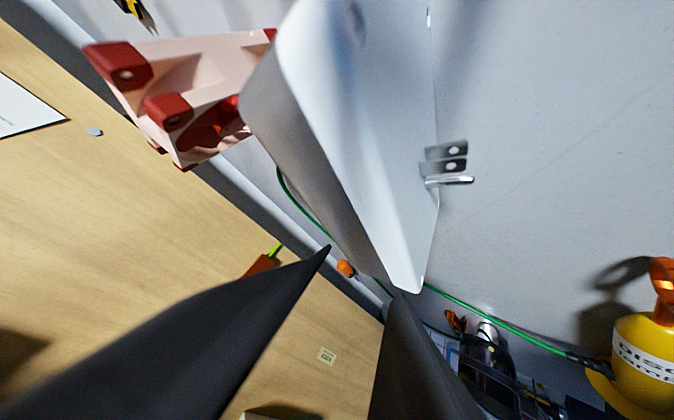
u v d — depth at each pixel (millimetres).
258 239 307
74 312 178
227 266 271
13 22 217
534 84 63
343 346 395
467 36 63
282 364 303
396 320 82
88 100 204
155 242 223
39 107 180
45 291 169
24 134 174
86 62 251
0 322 153
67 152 189
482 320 233
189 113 66
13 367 154
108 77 54
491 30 59
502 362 197
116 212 205
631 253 87
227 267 270
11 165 167
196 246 249
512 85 66
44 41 230
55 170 182
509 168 87
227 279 268
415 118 55
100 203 199
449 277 201
